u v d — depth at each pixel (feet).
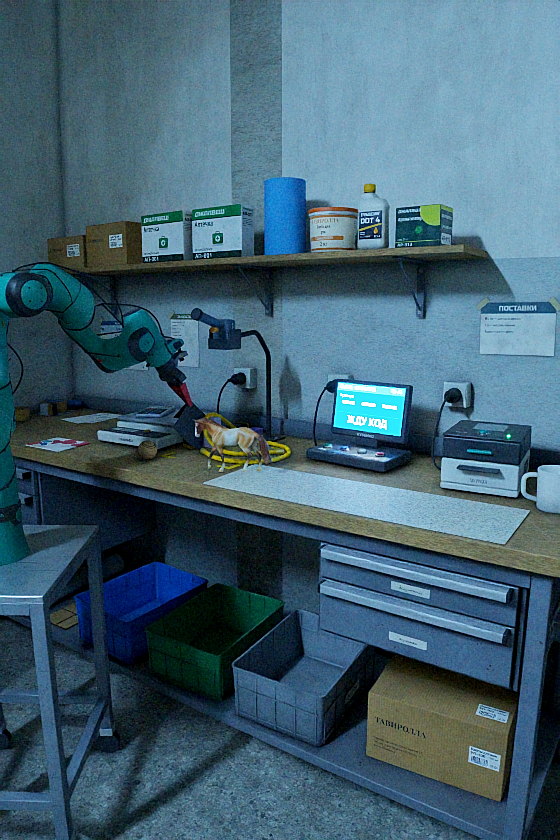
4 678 7.271
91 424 7.959
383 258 5.772
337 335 6.740
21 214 8.415
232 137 7.115
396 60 5.898
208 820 5.213
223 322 6.095
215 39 7.044
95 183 8.527
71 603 8.131
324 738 5.409
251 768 5.849
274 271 7.070
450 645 4.246
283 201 6.071
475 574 4.075
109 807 5.340
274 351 7.238
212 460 6.069
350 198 6.405
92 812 5.278
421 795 4.834
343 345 6.717
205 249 6.691
